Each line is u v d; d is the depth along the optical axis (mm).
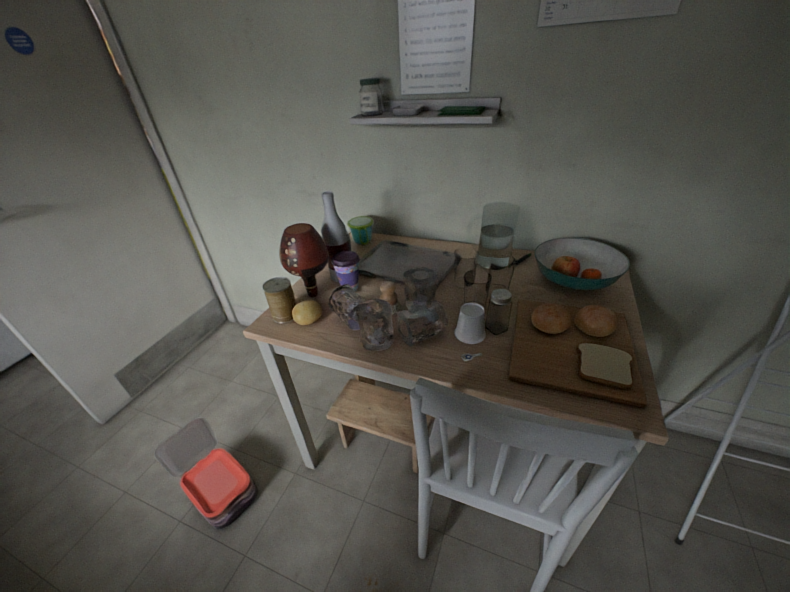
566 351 812
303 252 956
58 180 1355
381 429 1274
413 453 1305
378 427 1282
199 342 2106
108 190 1519
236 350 2037
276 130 1365
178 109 1482
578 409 706
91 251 1500
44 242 1349
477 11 935
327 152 1337
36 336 1377
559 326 837
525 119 1034
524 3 892
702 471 1308
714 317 1153
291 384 1153
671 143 941
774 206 936
